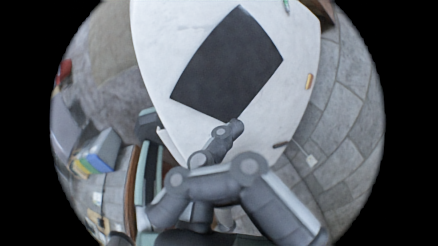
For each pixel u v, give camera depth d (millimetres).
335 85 269
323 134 424
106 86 599
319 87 387
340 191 205
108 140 751
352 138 197
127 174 807
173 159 1617
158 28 97
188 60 151
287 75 230
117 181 688
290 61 202
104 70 491
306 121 558
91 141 690
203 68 160
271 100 270
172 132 235
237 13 105
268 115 308
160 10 75
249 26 125
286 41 162
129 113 897
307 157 579
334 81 268
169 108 196
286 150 831
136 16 63
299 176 657
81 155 455
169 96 180
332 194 270
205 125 254
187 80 165
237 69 178
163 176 1321
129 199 607
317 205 377
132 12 53
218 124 265
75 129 319
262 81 210
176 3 75
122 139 1041
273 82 232
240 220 498
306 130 571
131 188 722
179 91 172
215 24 121
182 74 155
